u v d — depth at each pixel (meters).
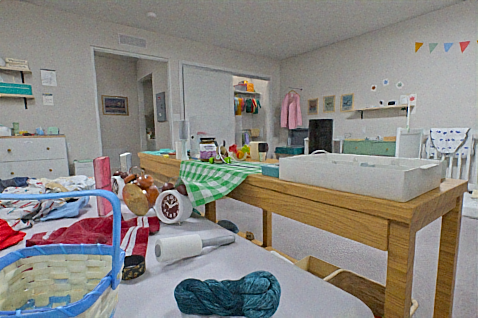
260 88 5.830
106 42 3.527
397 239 0.534
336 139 4.236
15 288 0.399
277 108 5.645
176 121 4.250
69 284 0.432
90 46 3.418
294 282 0.525
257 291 0.410
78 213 0.999
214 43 4.445
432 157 3.494
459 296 1.362
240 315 0.425
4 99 2.954
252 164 1.183
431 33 3.382
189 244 0.606
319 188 0.674
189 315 0.433
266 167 0.868
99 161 0.933
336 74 4.518
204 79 4.516
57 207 0.989
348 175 0.619
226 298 0.412
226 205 3.113
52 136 2.846
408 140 3.200
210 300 0.413
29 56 3.053
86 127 3.476
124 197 0.956
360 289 0.946
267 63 5.346
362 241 0.587
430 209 0.565
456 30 3.178
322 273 1.143
